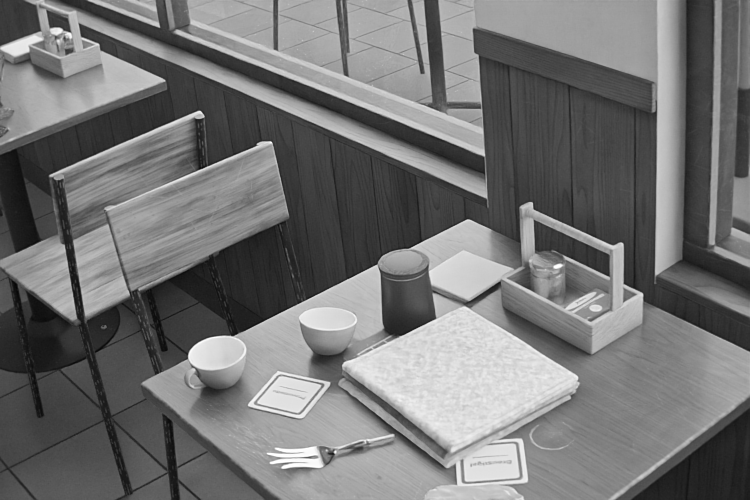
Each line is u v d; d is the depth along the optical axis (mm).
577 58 1908
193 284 3502
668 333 1852
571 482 1583
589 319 1847
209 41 3066
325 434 1729
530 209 1909
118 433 3011
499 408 1687
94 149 3734
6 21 3958
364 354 1832
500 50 2041
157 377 1894
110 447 2964
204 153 2628
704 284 1927
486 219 2280
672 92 1831
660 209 1914
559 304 1937
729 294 1893
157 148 2547
